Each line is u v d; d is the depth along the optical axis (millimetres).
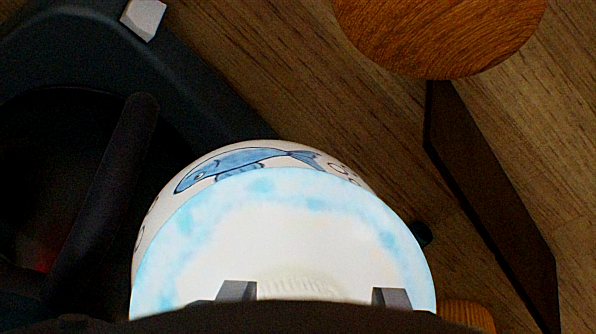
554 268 561
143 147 397
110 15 444
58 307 385
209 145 487
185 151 488
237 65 499
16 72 467
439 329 58
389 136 521
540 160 521
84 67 461
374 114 512
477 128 507
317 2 468
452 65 409
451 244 573
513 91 491
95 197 367
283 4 471
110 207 366
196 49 495
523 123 505
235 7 475
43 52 457
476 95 496
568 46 469
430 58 407
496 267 582
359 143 527
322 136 526
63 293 377
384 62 415
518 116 502
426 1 383
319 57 490
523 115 501
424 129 437
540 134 509
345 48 485
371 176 542
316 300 61
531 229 541
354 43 411
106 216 364
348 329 54
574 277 581
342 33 479
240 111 497
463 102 500
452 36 395
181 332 54
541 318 502
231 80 506
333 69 495
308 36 482
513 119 504
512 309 607
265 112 519
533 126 505
